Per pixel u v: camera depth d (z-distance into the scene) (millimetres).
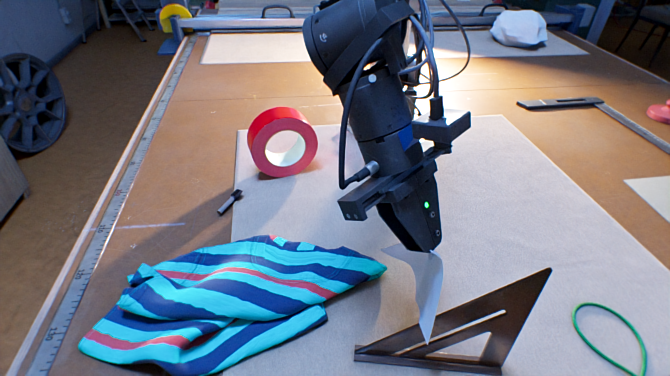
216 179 788
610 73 1314
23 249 1835
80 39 4129
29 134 2395
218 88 1134
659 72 3904
